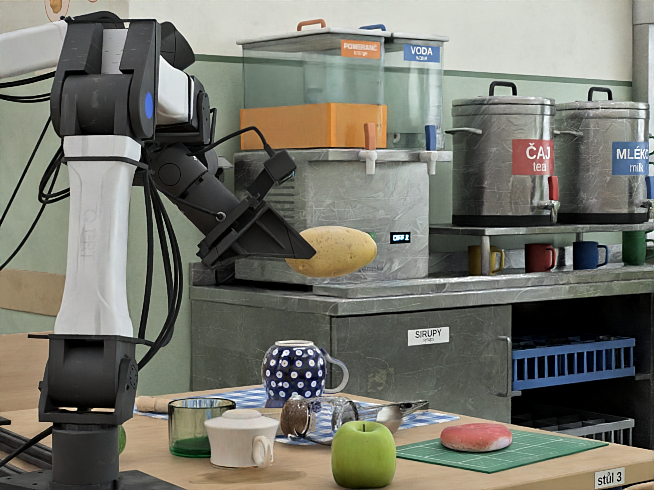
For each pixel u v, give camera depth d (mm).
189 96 1601
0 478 1403
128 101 1377
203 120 1639
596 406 4114
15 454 1382
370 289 3303
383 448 1517
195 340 3697
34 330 4033
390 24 4100
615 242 4730
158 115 1577
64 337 1352
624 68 4727
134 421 1958
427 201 3705
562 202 4155
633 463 1662
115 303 1361
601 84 4661
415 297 3363
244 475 1591
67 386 1348
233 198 1659
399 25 4121
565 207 4145
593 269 3970
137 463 1664
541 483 1570
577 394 4169
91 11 3717
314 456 1704
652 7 4670
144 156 1618
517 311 4350
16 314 4119
